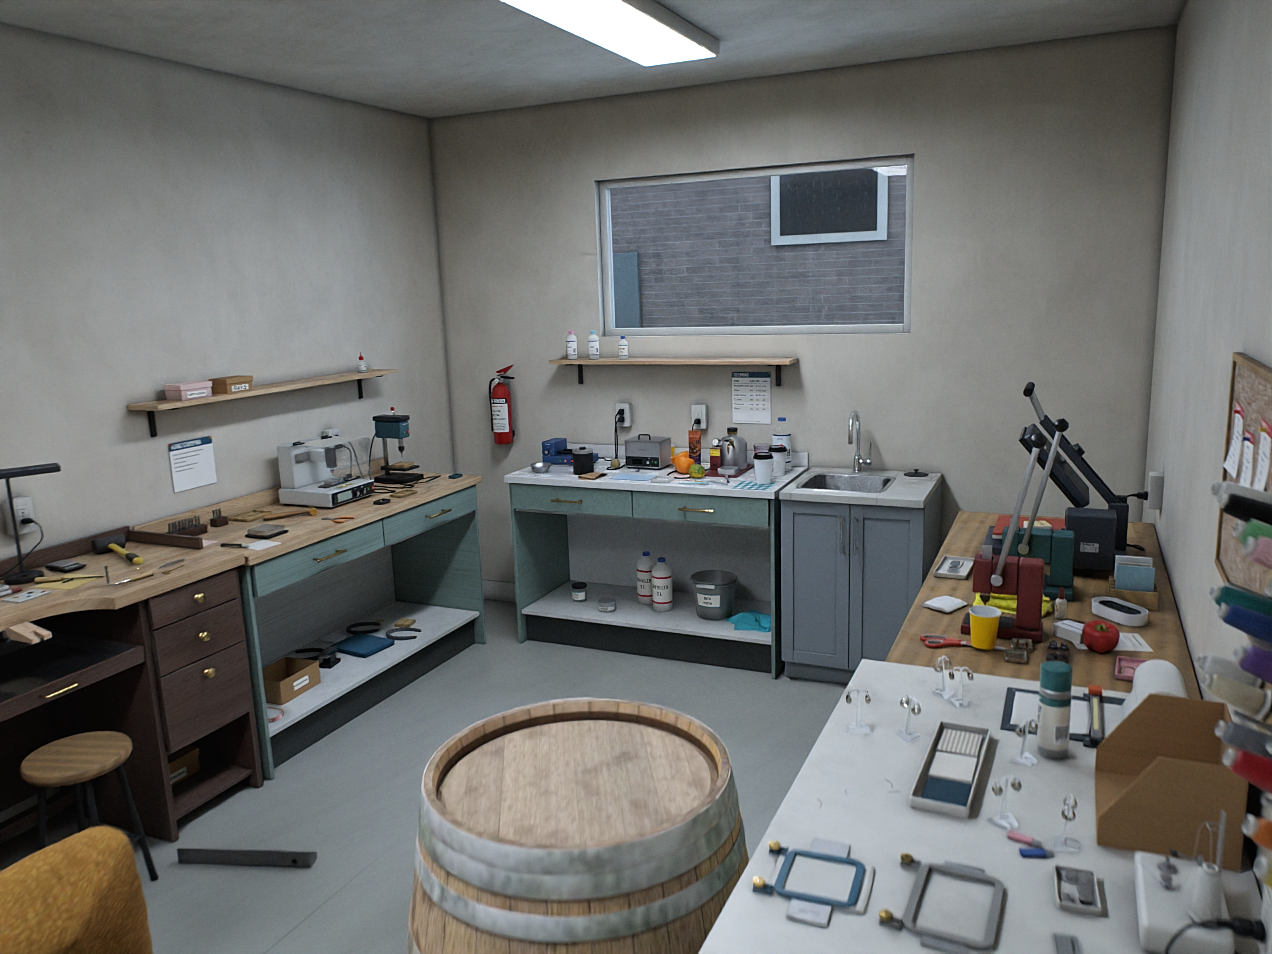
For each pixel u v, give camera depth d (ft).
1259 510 4.040
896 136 14.271
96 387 11.821
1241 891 4.789
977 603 9.134
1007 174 13.756
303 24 11.054
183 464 13.020
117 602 10.014
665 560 17.197
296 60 12.747
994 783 5.403
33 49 10.910
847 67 14.368
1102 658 7.844
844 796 5.793
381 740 13.229
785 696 14.142
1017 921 4.630
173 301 12.763
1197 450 8.181
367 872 10.237
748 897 4.883
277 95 14.215
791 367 15.604
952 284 14.346
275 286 14.366
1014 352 14.173
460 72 13.817
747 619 15.554
